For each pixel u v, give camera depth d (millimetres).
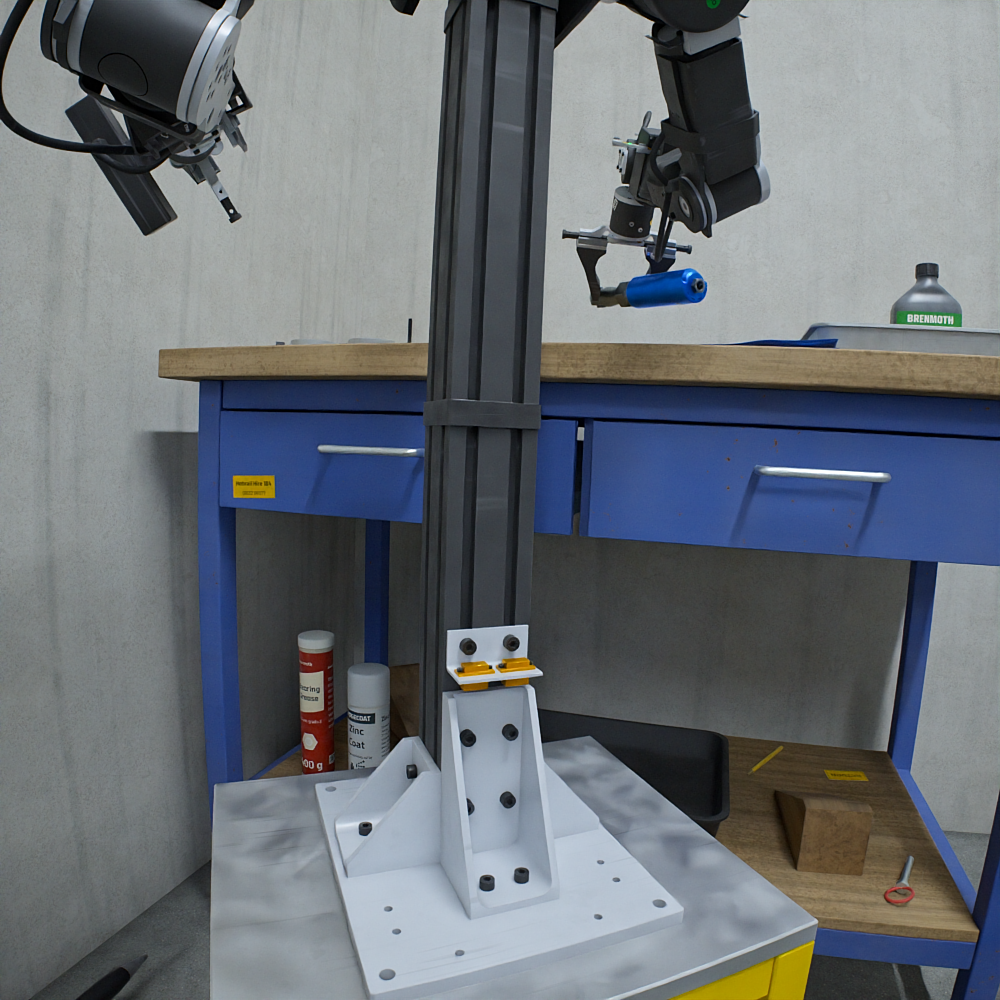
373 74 1497
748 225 1321
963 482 668
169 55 284
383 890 408
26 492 772
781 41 1272
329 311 1425
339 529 1528
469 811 436
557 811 477
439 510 442
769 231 1311
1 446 734
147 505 974
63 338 807
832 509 706
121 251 884
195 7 287
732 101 558
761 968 384
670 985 352
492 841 451
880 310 1266
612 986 346
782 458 716
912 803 1010
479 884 409
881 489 691
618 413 774
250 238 1153
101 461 885
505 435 435
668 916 395
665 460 749
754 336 1334
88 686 874
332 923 385
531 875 424
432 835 439
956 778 1279
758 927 395
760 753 1206
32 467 778
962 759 1274
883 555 694
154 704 999
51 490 808
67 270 801
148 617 985
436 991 335
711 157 589
